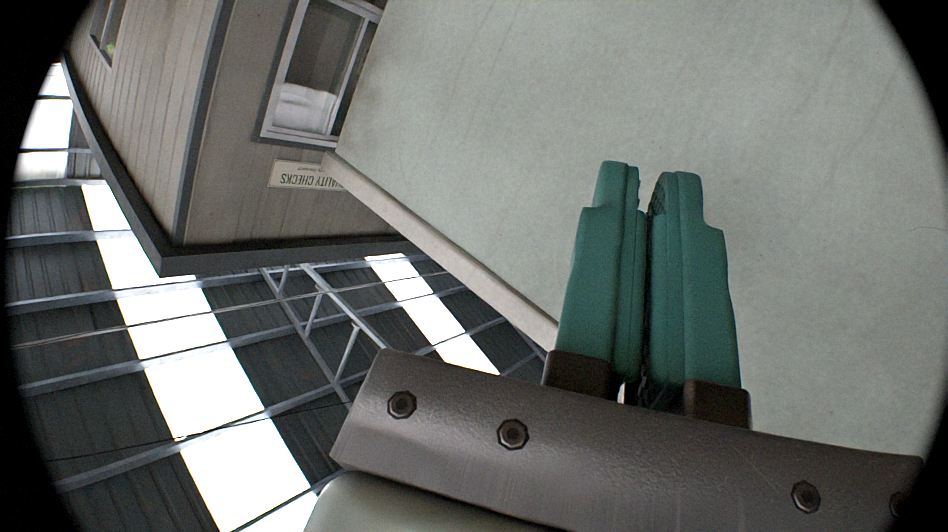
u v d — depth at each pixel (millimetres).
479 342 7926
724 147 381
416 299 7553
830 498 52
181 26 1845
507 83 496
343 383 5328
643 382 92
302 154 2385
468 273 543
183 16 1828
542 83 472
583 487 56
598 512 54
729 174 382
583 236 100
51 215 4391
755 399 389
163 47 2001
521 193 502
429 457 59
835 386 349
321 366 5249
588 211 105
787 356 370
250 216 2359
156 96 2072
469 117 530
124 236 4862
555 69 462
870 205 321
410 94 577
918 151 292
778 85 349
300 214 2635
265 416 4440
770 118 356
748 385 392
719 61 373
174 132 1954
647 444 59
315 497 4180
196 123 1823
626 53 418
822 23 320
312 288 6358
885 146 308
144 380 3924
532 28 470
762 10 346
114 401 3592
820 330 353
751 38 355
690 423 61
